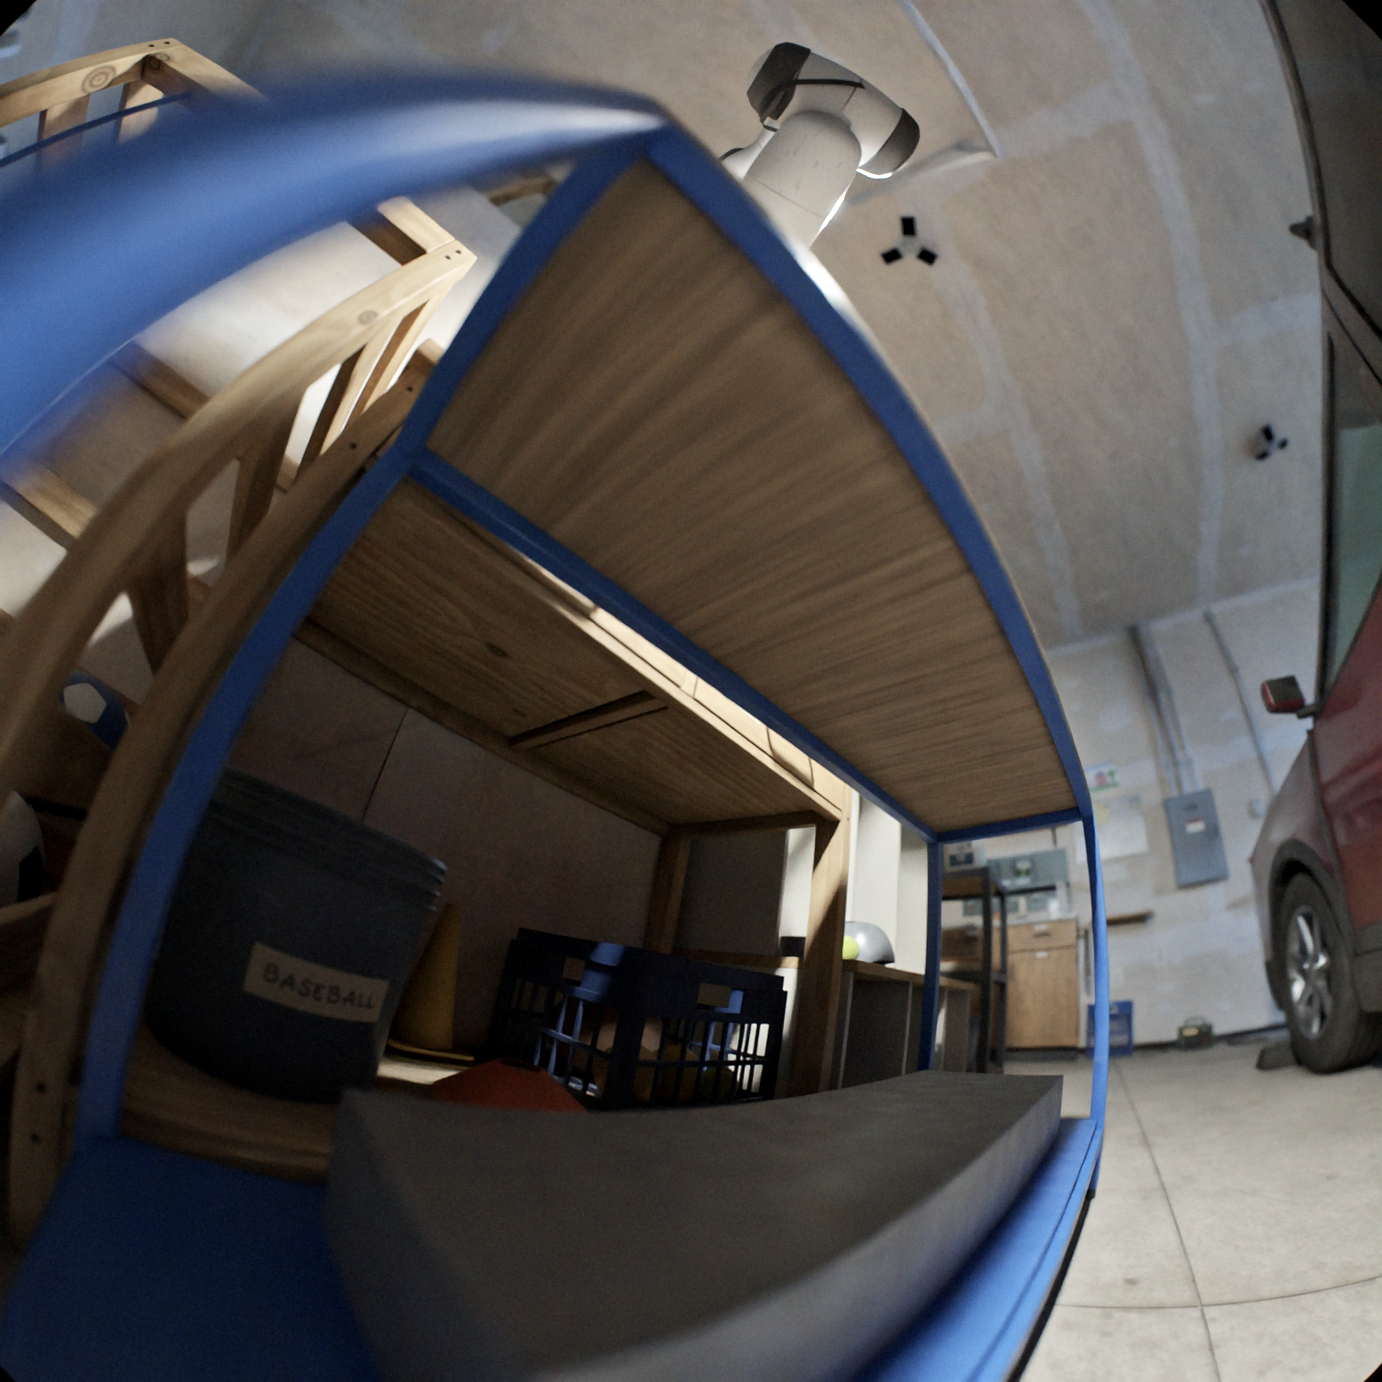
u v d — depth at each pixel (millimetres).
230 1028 283
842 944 870
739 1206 188
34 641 140
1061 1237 239
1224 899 2103
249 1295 84
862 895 1680
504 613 617
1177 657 2979
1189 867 2310
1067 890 2912
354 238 863
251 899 334
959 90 823
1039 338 1887
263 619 290
